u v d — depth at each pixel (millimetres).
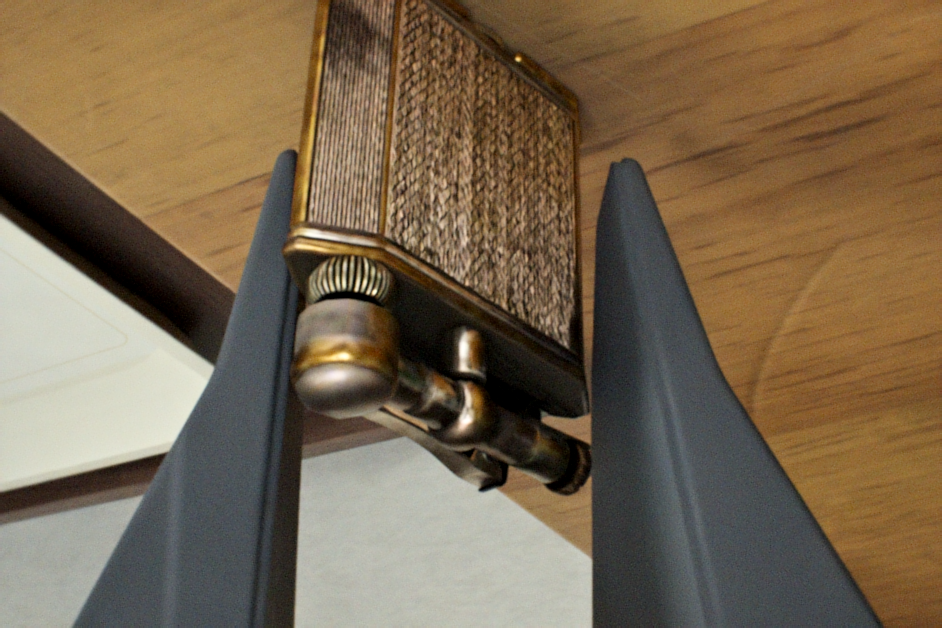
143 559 111
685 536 118
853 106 165
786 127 169
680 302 132
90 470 671
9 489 698
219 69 162
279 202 135
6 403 619
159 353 571
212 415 120
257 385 122
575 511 278
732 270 199
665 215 187
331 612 661
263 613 109
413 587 644
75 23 154
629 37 156
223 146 175
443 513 655
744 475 121
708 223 188
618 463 142
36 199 481
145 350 570
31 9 152
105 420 603
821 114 167
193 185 182
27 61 160
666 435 124
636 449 135
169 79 163
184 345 513
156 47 158
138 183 182
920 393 232
